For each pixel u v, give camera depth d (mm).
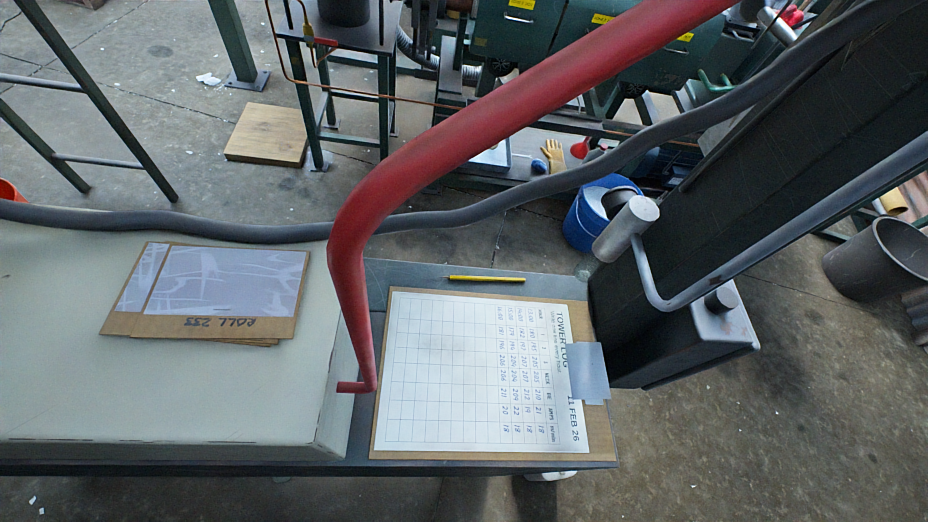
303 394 276
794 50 224
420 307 552
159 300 285
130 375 262
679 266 431
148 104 1996
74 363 260
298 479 1274
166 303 285
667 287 477
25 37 2084
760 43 1533
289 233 325
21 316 269
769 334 1954
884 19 203
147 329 273
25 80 1213
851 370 1930
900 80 243
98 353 265
